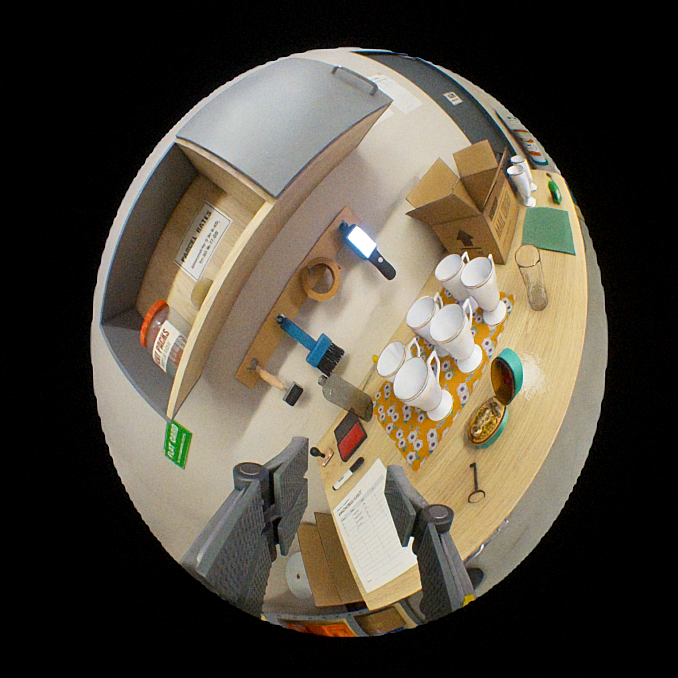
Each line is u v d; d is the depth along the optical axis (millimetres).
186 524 586
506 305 390
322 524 777
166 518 464
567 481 286
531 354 288
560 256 257
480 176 478
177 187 316
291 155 267
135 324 360
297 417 705
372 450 525
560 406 186
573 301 207
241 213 476
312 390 698
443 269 490
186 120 204
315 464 785
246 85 147
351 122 273
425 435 422
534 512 410
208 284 364
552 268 281
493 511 204
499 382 296
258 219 300
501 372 295
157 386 336
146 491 456
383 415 567
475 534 200
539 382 249
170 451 552
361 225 612
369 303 687
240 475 76
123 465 348
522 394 275
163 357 321
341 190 562
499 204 389
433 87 523
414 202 546
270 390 650
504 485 217
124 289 282
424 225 679
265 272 559
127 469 378
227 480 674
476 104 590
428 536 66
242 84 137
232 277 354
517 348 325
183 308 479
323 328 658
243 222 486
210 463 632
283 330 600
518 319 347
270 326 584
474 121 666
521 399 272
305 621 348
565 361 204
